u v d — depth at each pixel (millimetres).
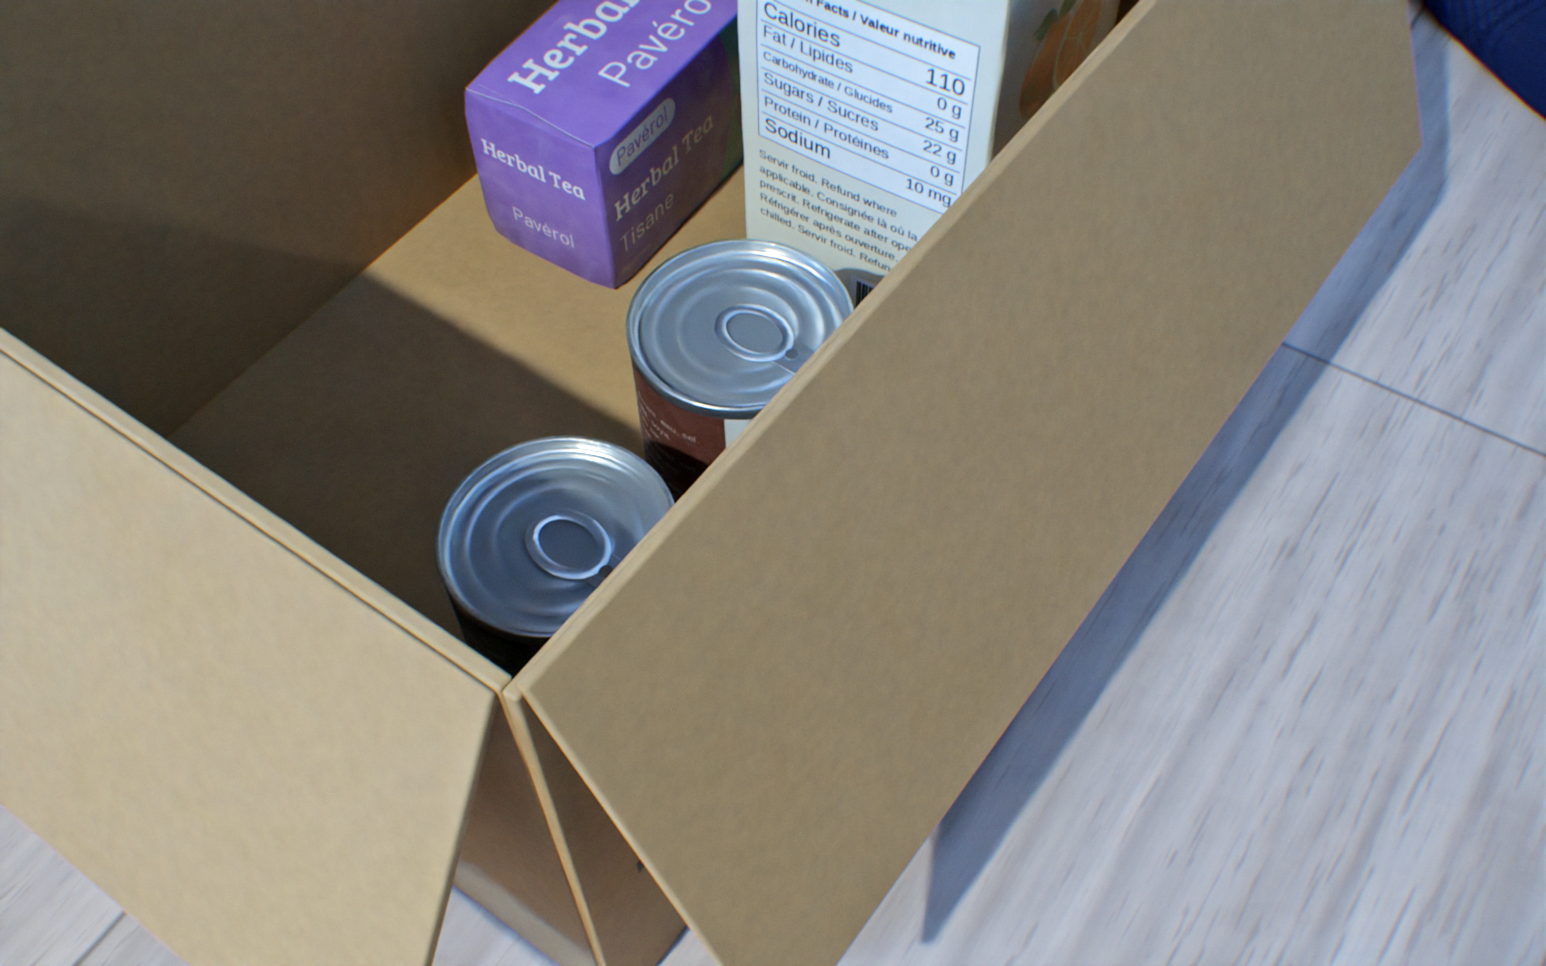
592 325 589
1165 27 391
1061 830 476
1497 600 518
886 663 360
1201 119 413
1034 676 410
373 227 600
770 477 317
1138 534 435
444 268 608
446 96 597
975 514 374
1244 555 530
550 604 407
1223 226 434
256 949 355
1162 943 455
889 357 337
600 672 293
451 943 461
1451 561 527
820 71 483
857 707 355
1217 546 533
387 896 321
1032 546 396
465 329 590
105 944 463
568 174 554
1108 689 503
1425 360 577
